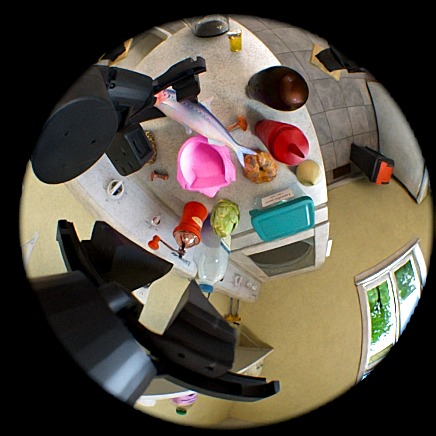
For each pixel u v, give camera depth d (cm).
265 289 98.9
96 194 23.7
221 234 32.2
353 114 48.6
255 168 29.1
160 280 50.8
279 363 47.2
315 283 76.3
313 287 75.4
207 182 32.9
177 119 15.6
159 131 24.8
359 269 56.5
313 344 45.4
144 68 9.6
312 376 24.5
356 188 90.6
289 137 11.0
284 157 12.9
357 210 80.7
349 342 27.9
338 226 88.8
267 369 47.0
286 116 20.3
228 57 10.6
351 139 70.1
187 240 34.1
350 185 98.0
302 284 82.7
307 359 38.8
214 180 32.7
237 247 60.5
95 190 23.4
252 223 33.5
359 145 70.0
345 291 56.0
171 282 55.4
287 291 86.6
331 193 111.7
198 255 37.5
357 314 38.1
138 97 6.4
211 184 32.0
